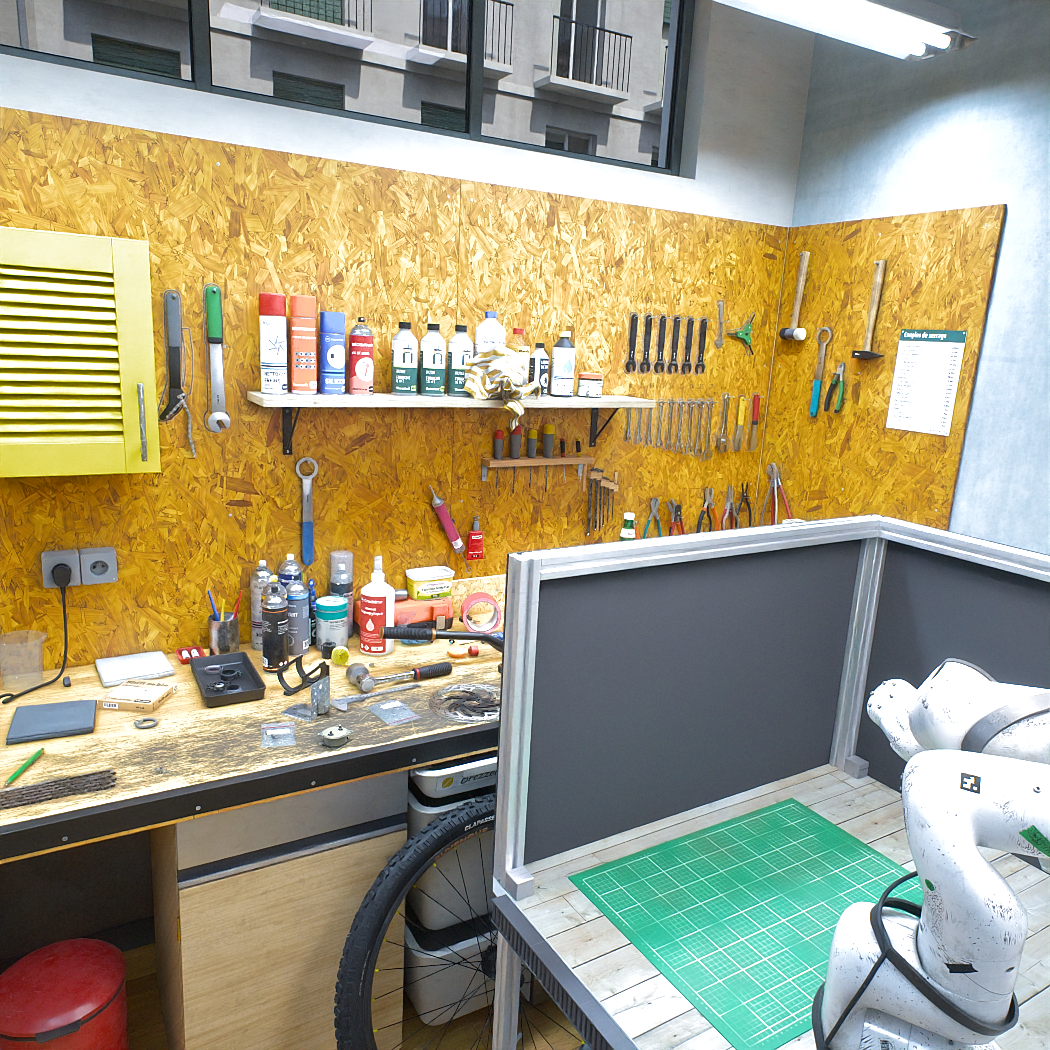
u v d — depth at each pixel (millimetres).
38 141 1805
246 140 2002
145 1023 2072
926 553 1796
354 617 2381
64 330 1736
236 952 1695
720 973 1328
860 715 1967
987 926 740
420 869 1728
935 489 2483
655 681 1643
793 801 1835
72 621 2050
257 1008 1748
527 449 2576
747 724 1821
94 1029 1677
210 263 2021
